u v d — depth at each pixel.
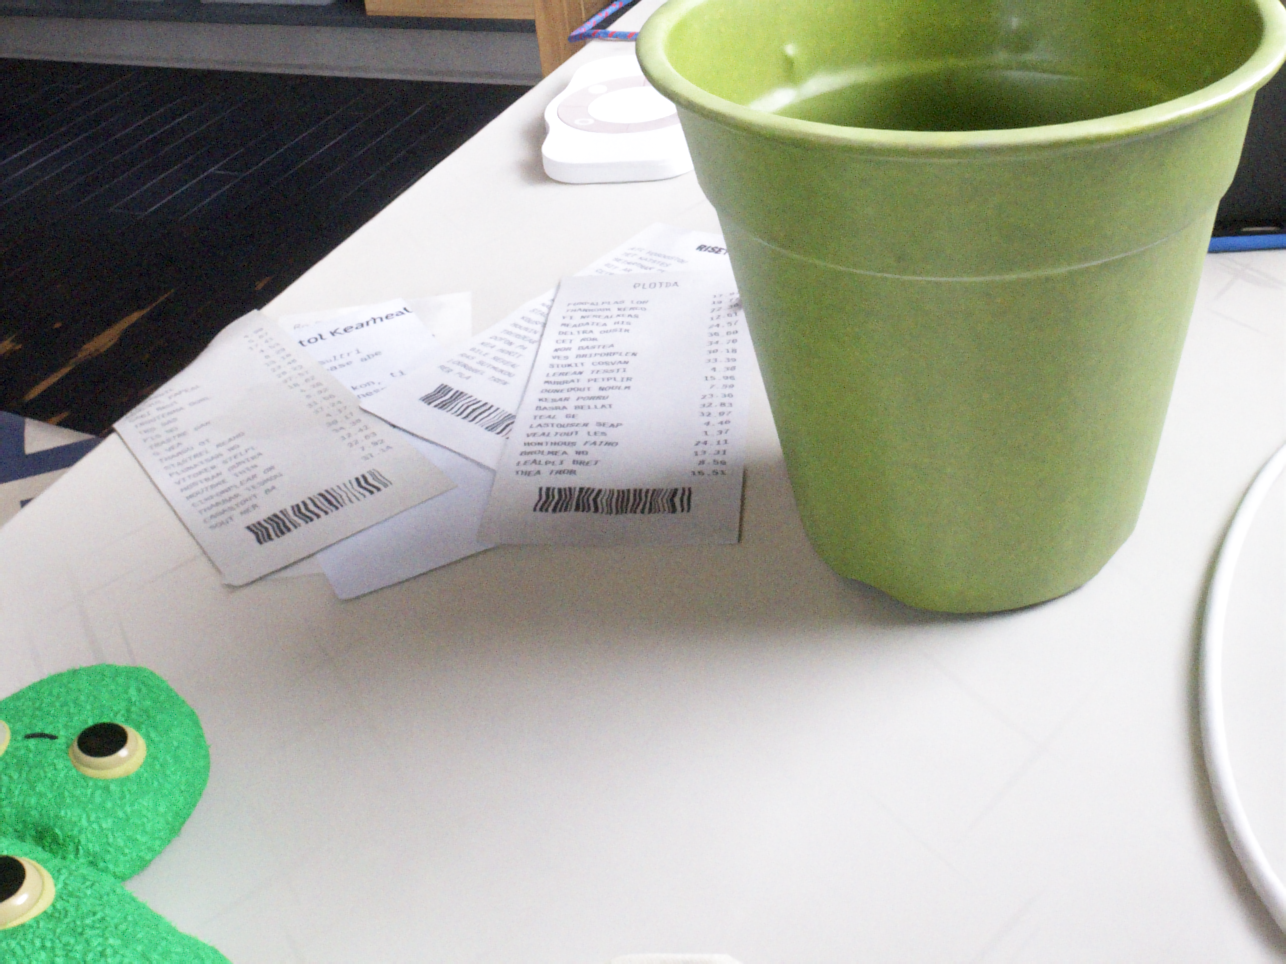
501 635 0.261
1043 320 0.225
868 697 0.240
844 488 0.253
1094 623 0.253
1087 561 0.258
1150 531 0.277
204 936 0.186
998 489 0.241
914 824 0.209
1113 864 0.196
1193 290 0.248
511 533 0.290
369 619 0.266
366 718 0.238
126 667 0.222
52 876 0.166
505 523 0.294
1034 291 0.222
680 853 0.206
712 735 0.233
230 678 0.247
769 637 0.257
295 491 0.306
